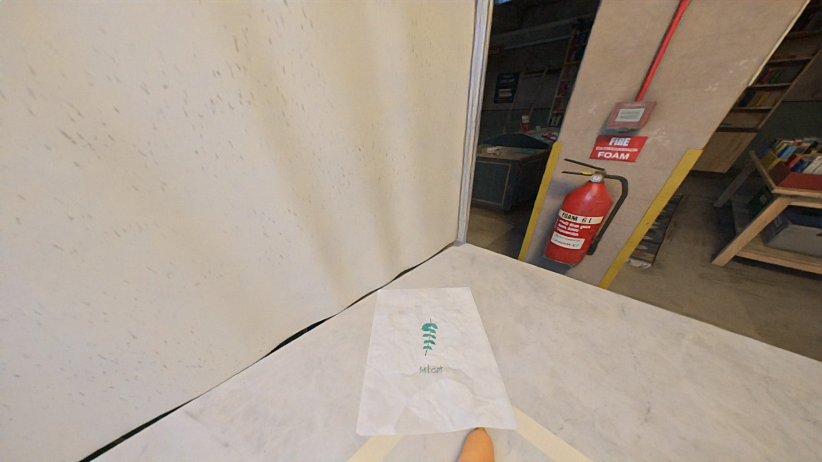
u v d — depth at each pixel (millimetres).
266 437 325
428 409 347
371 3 319
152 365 313
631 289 1628
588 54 788
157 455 311
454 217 718
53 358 250
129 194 239
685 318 475
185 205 276
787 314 1397
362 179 419
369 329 479
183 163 260
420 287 586
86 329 255
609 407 342
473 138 556
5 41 168
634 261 1904
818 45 2965
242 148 285
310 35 283
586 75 816
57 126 196
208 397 374
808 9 2805
